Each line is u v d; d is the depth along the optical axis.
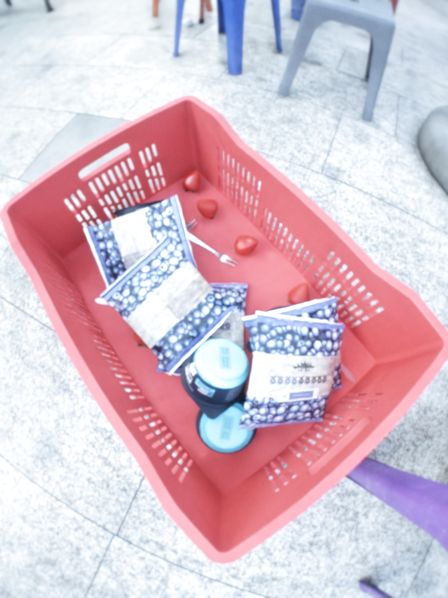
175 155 0.549
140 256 0.495
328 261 0.461
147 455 0.300
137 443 0.303
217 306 0.471
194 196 0.607
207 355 0.400
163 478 0.288
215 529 0.288
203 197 0.606
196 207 0.598
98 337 0.466
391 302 0.365
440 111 0.622
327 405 0.475
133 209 0.485
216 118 0.425
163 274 0.471
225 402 0.415
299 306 0.429
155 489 0.274
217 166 0.538
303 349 0.394
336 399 0.478
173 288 0.469
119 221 0.474
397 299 0.350
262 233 0.574
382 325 0.415
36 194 0.401
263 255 0.562
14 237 0.359
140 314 0.463
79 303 0.497
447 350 0.305
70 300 0.447
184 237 0.492
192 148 0.560
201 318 0.466
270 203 0.475
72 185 0.440
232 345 0.425
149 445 0.330
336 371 0.454
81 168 0.426
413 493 0.277
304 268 0.522
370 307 0.417
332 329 0.418
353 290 0.430
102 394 0.319
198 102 0.438
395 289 0.343
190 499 0.304
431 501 0.246
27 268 0.363
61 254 0.552
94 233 0.480
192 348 0.466
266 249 0.566
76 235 0.542
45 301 0.355
